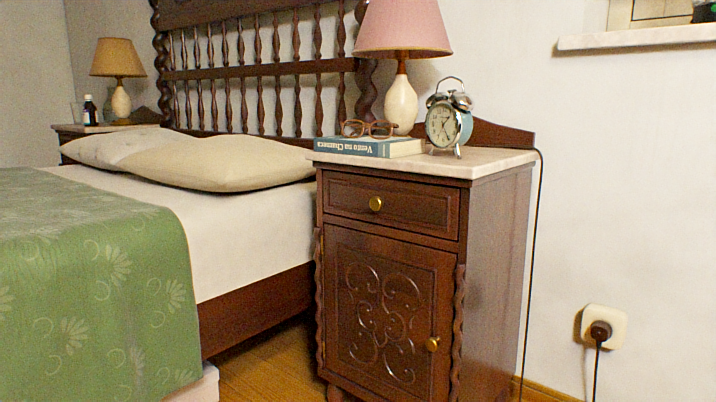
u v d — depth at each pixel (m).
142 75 1.958
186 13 1.719
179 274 0.913
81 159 1.506
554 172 1.022
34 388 0.733
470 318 0.860
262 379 1.288
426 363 0.901
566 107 0.984
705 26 0.790
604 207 0.968
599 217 0.977
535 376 1.131
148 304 0.871
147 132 1.549
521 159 0.916
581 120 0.969
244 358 1.392
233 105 1.753
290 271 1.169
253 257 1.069
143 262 0.850
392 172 0.873
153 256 0.862
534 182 1.055
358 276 0.983
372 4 0.980
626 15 1.070
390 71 1.262
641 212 0.925
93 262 0.783
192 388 1.128
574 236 1.017
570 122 0.984
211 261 0.979
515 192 0.960
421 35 0.937
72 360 0.780
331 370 1.104
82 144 1.510
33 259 0.719
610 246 0.972
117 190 1.172
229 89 1.658
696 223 0.868
